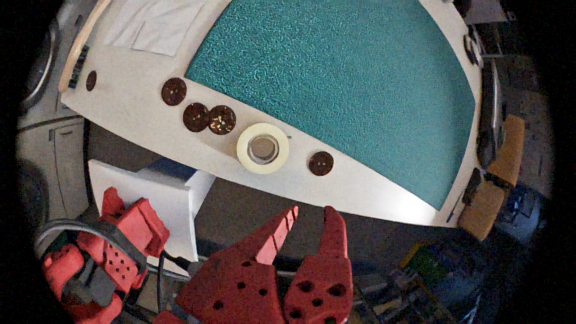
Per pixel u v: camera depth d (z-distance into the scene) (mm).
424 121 221
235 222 1207
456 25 188
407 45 179
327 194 219
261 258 72
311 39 158
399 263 2081
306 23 151
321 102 180
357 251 1621
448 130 246
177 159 169
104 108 125
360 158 209
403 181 242
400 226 1698
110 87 121
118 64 116
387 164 223
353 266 1713
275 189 202
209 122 164
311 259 52
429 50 188
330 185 216
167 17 116
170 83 143
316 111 182
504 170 287
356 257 1658
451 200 343
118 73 120
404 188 248
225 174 185
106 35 90
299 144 192
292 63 162
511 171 236
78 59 70
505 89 668
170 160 286
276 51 156
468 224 359
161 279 62
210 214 1150
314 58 165
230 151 179
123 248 67
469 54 210
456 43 202
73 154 541
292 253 1412
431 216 322
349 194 227
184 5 116
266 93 166
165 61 136
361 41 167
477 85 260
